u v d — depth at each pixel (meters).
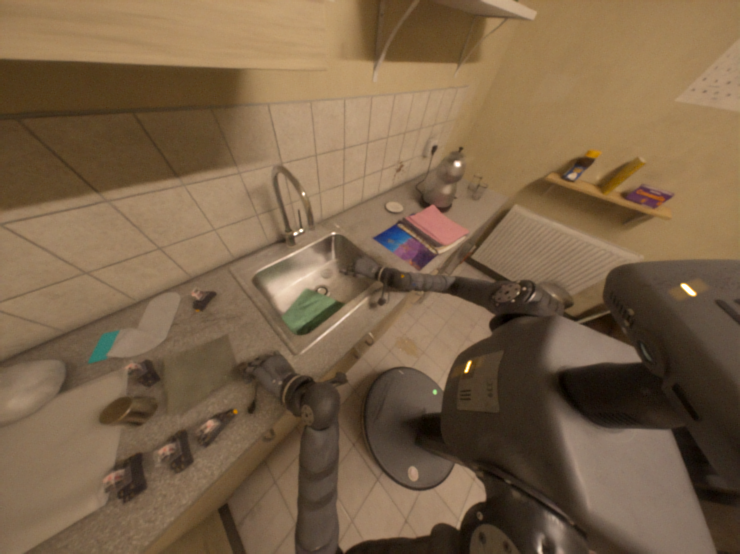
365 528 0.964
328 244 0.945
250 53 0.273
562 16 1.068
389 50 0.705
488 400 0.345
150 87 0.407
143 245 0.545
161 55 0.227
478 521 0.248
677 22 0.892
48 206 0.407
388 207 1.090
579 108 1.173
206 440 0.421
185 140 0.478
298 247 0.840
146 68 0.391
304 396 0.337
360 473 1.074
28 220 0.402
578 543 0.215
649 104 1.027
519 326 0.388
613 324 1.533
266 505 0.982
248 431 0.454
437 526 0.283
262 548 0.908
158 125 0.437
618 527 0.200
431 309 1.770
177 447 0.405
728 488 0.215
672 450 0.243
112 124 0.398
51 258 0.452
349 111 0.725
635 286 0.185
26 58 0.183
